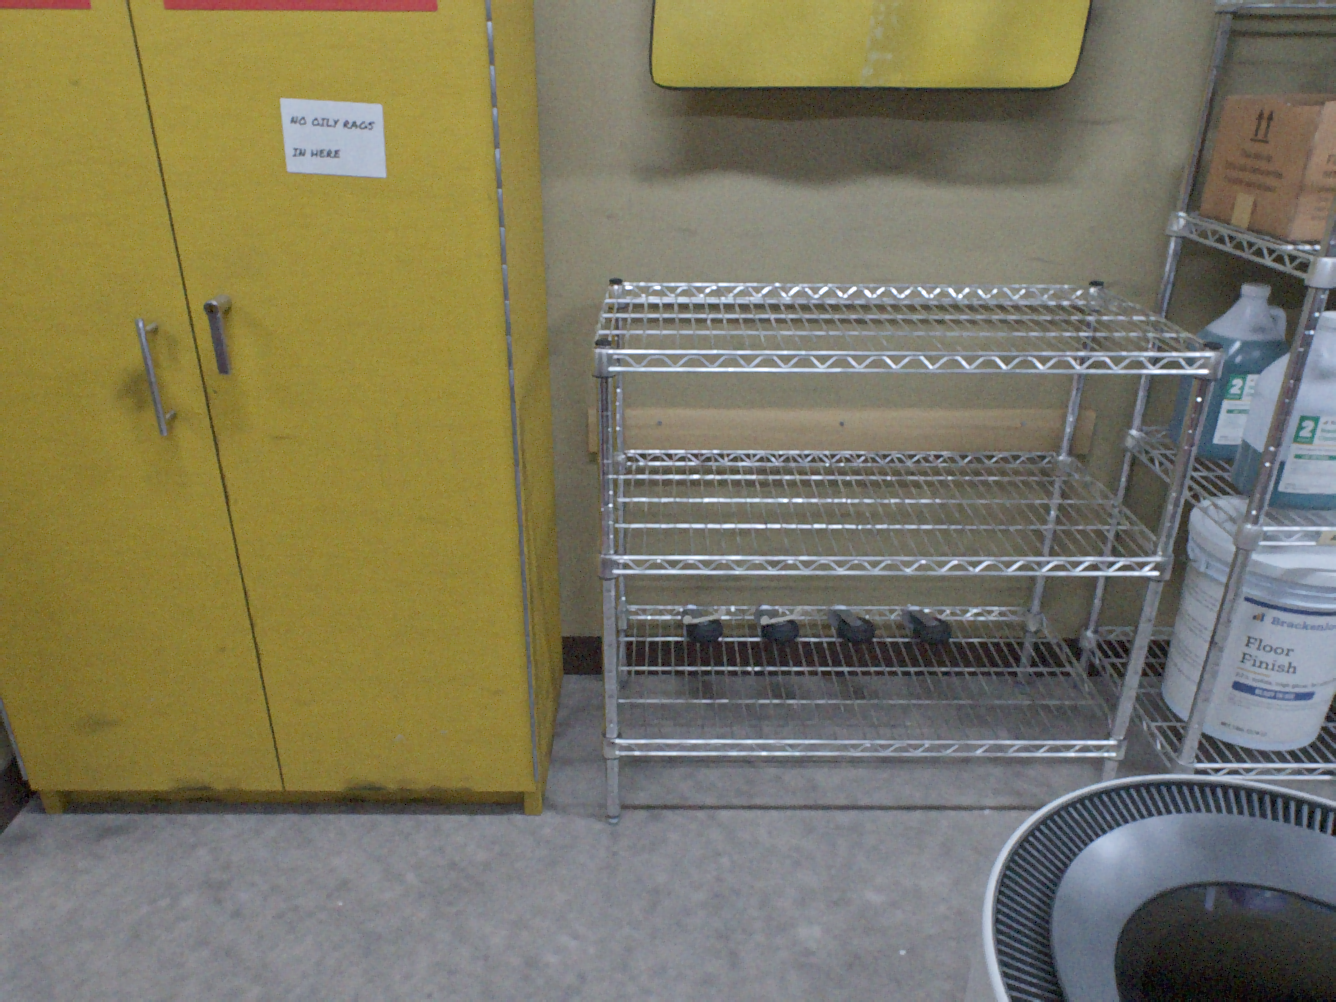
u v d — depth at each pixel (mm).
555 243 1812
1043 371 1416
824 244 1814
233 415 1452
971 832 1766
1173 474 1502
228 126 1285
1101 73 1694
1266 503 1507
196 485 1499
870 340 1890
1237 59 1685
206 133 1289
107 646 1620
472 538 1538
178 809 1808
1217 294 1854
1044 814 437
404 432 1464
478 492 1505
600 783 1879
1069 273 1837
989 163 1755
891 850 1725
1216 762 1945
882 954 1526
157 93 1268
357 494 1506
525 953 1524
